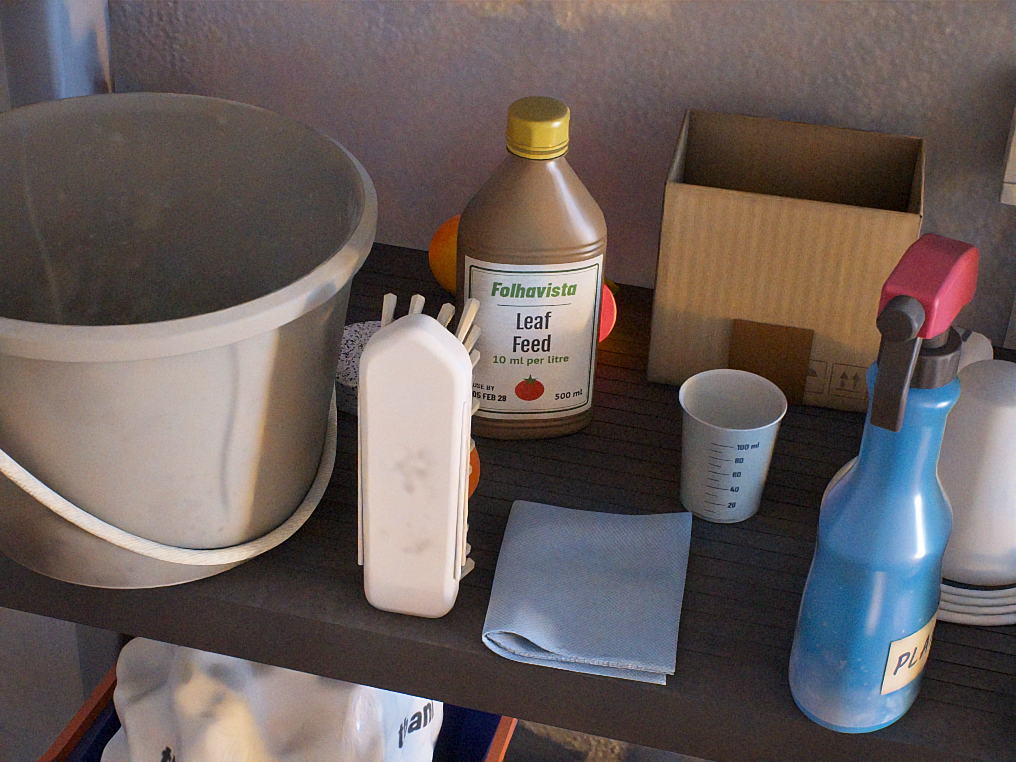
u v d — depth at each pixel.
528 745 1.566
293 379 0.923
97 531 0.923
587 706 0.939
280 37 1.263
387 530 0.927
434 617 0.954
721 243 1.083
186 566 0.962
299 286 0.878
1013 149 1.113
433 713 1.294
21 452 0.905
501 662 0.938
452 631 0.952
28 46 1.174
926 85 1.156
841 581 0.856
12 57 1.186
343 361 1.110
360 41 1.246
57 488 0.916
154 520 0.931
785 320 1.102
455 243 1.182
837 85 1.173
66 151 1.043
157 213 1.072
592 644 0.938
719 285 1.099
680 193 1.070
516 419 1.080
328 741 1.199
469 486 1.015
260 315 0.862
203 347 0.854
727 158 1.163
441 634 0.950
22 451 0.904
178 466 0.910
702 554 1.011
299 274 1.049
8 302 1.051
